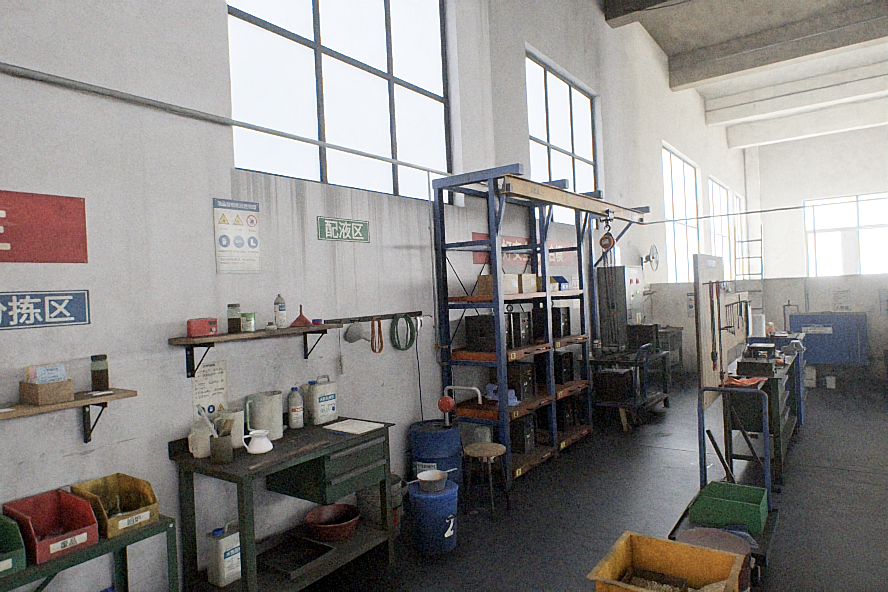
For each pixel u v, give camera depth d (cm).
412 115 484.7
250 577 255.8
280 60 371.9
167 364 287.5
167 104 286.0
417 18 495.8
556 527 372.9
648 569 236.1
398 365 434.4
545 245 516.3
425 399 460.3
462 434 501.9
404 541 362.7
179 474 285.6
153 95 286.9
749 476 450.7
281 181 350.4
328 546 305.9
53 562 200.5
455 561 332.8
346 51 422.3
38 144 245.0
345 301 391.1
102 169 265.8
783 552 325.0
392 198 436.1
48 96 248.7
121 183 272.5
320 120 394.8
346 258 393.5
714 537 266.6
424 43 502.8
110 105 269.8
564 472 481.3
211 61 314.3
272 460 268.9
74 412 252.3
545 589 297.5
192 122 303.7
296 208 359.2
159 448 282.6
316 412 341.8
